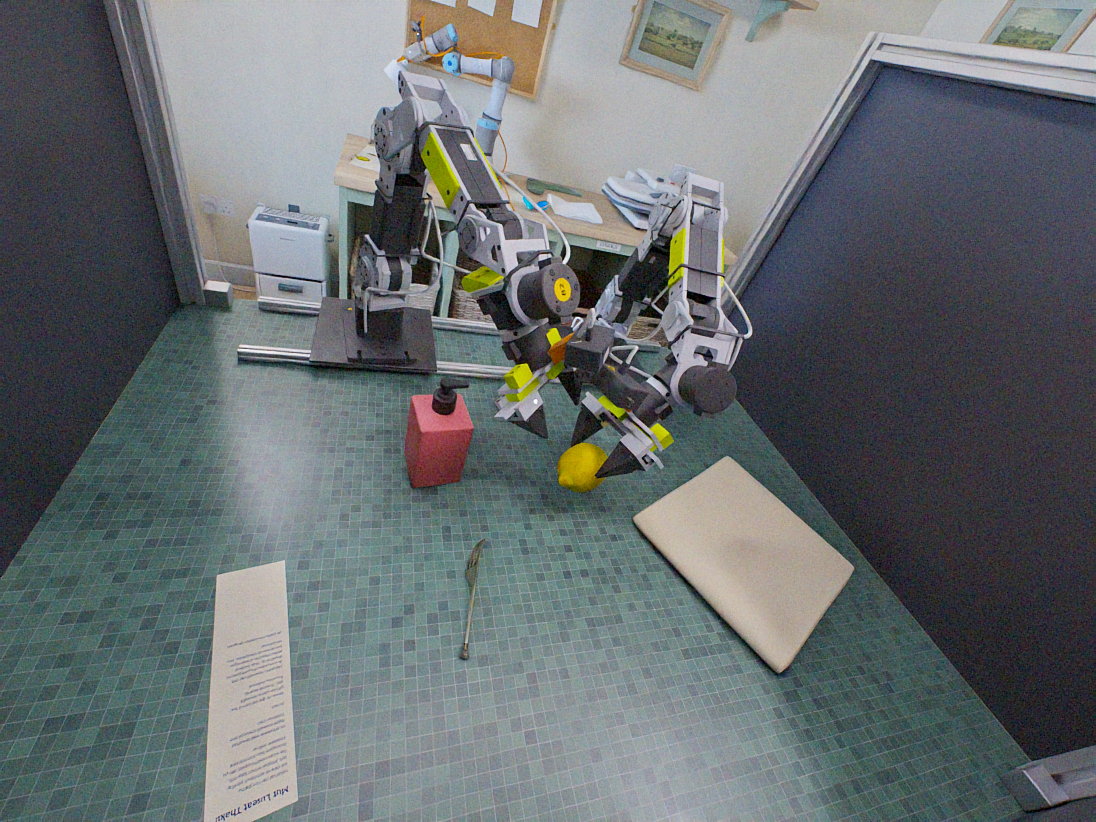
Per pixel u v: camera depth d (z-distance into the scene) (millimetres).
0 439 470
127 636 472
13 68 465
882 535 830
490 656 550
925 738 623
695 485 848
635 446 637
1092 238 610
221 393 741
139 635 476
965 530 718
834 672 660
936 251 774
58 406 553
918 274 797
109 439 630
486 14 1969
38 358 516
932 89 794
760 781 529
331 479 675
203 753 423
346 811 419
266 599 531
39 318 514
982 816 568
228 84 1958
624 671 580
